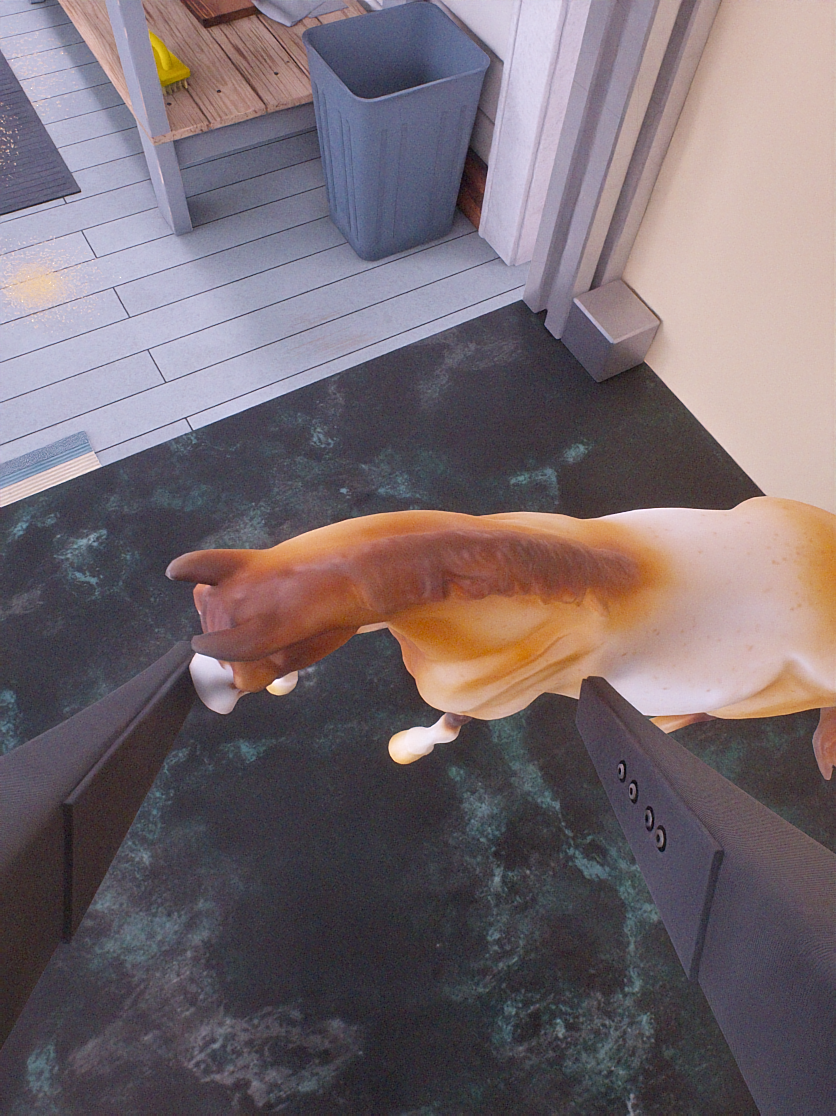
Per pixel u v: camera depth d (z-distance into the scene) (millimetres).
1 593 396
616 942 338
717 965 99
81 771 103
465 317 1577
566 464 456
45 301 1526
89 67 1882
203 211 1673
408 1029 318
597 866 352
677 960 337
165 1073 306
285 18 1629
